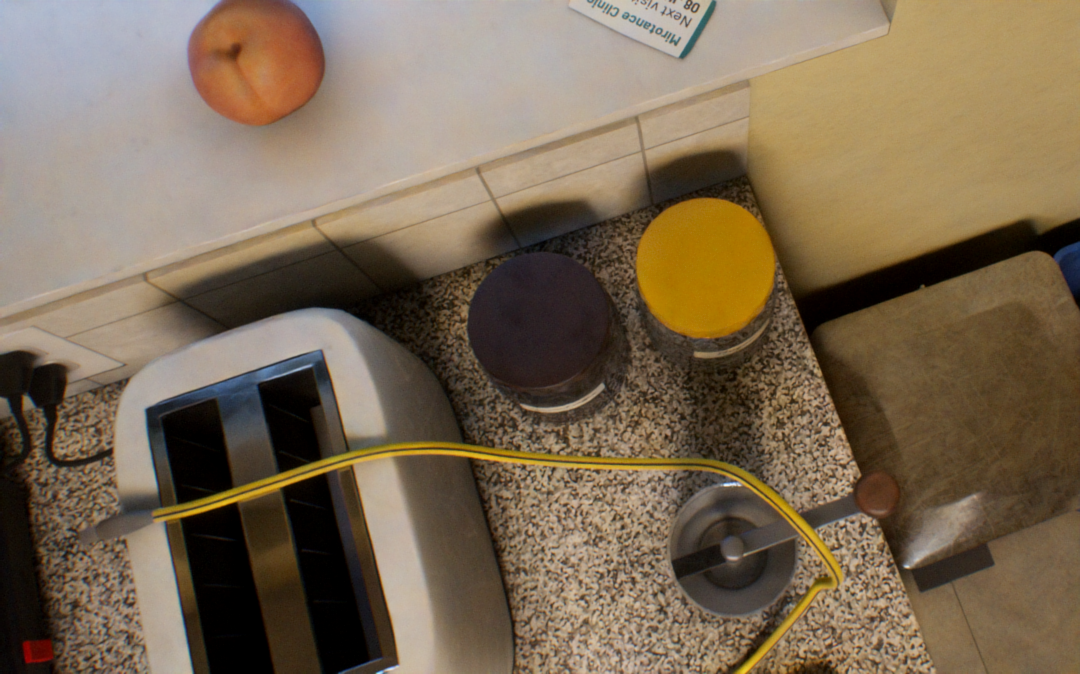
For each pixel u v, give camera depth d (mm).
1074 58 908
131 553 611
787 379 832
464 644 634
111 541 797
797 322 845
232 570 660
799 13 735
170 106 715
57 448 818
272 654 593
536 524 800
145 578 607
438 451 637
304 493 657
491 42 729
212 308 769
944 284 1269
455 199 740
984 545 1635
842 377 1230
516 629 778
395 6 737
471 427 822
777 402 827
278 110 673
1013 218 1342
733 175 875
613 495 806
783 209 1011
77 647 775
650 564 791
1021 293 1257
